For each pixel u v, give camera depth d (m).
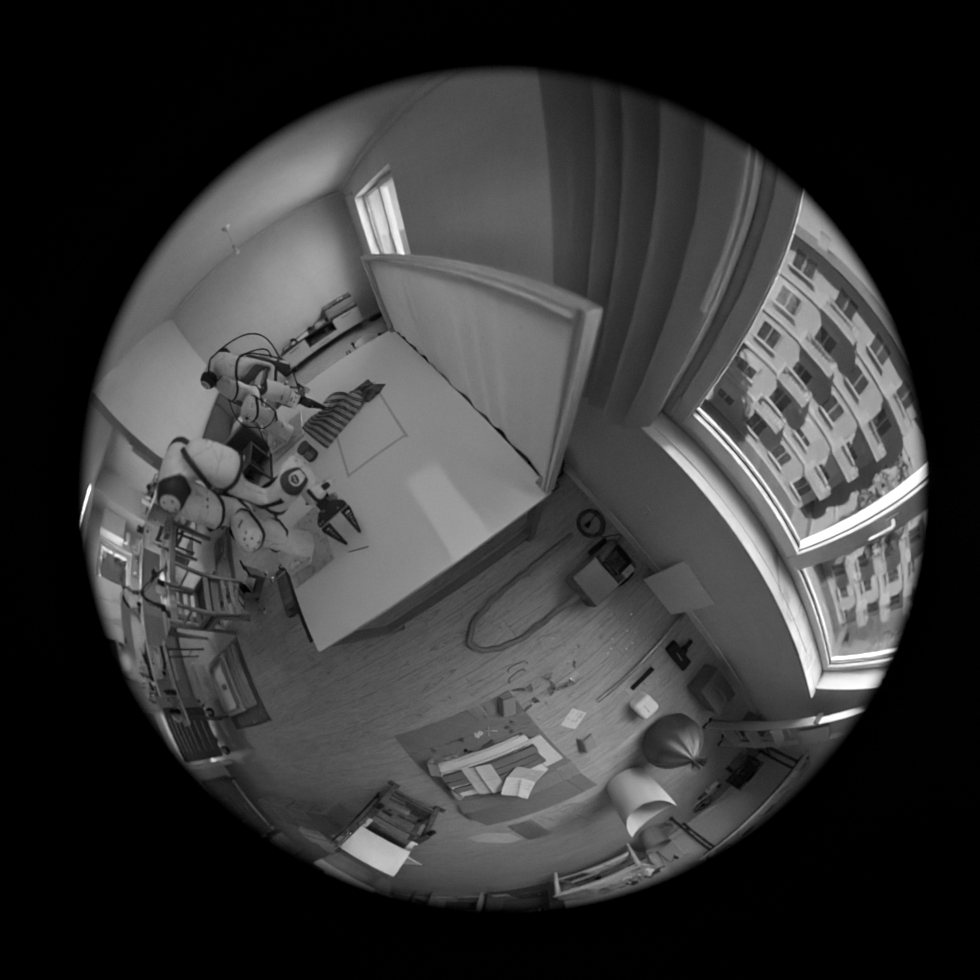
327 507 0.699
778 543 0.569
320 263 1.916
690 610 1.123
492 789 0.731
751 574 0.664
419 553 0.792
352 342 2.736
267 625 1.301
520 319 0.439
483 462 0.923
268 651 1.191
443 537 0.812
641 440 0.962
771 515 0.564
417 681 1.211
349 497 0.896
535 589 1.450
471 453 0.943
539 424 0.678
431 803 0.688
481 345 0.640
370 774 0.782
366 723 1.029
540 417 0.648
